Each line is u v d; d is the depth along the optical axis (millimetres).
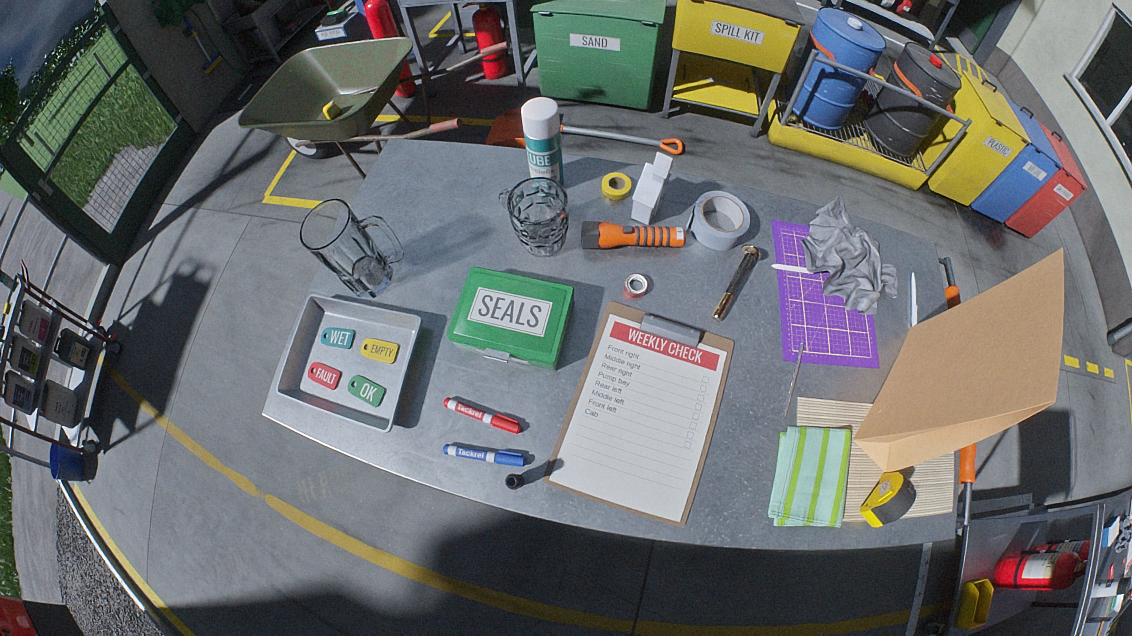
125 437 1212
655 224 772
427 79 2017
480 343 616
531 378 647
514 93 2126
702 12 1420
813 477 557
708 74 1989
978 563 860
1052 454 1146
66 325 1993
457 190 812
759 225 774
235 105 2329
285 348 662
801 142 1884
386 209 795
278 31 2432
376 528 1201
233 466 1245
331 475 1273
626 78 1841
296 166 1952
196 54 1911
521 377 648
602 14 1537
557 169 749
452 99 2122
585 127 1992
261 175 1944
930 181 1835
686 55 2068
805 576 1113
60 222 1058
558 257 741
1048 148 1206
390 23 1685
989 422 330
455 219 780
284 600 1024
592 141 1947
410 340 669
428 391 636
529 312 636
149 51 1430
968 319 489
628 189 785
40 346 816
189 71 1913
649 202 709
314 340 666
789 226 772
